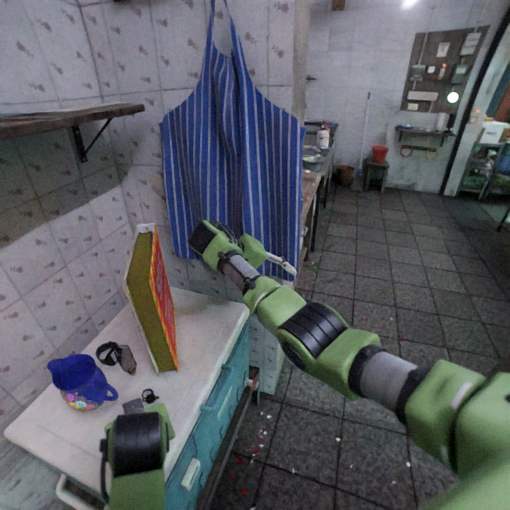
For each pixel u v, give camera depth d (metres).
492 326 1.639
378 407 1.251
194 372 0.688
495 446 0.173
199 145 0.722
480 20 2.681
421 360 1.462
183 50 0.641
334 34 3.144
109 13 0.646
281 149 0.661
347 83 3.399
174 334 0.756
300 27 0.601
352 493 0.963
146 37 0.650
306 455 1.086
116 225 0.963
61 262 0.762
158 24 0.624
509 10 2.599
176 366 0.670
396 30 2.924
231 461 1.073
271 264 0.898
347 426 1.184
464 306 1.808
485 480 0.096
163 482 0.290
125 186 0.942
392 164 3.748
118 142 0.854
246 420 1.230
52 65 0.626
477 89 2.952
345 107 3.569
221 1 0.558
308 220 2.140
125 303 1.075
